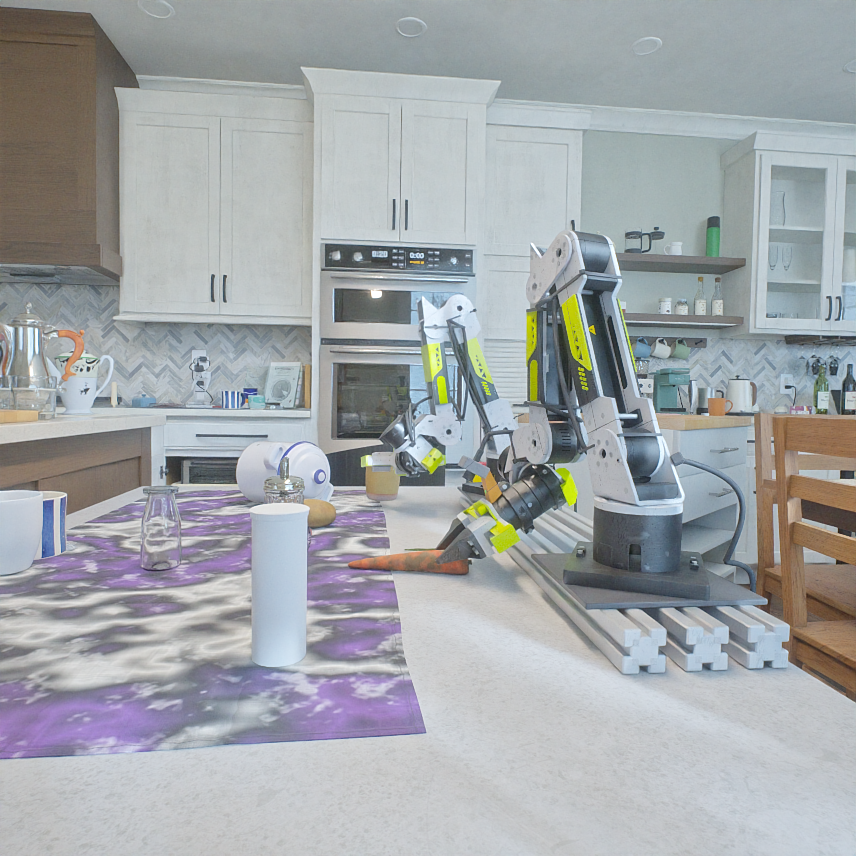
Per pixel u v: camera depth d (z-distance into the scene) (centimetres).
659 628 52.0
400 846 31.4
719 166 369.1
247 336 344.9
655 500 63.2
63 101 279.1
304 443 125.9
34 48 276.9
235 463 288.7
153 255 308.4
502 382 321.6
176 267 309.8
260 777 36.9
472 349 119.0
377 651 55.5
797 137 336.7
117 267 300.0
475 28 280.7
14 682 48.2
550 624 63.4
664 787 36.6
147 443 178.6
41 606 65.6
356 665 52.5
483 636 59.8
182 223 309.1
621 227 364.6
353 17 274.1
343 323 285.7
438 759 39.1
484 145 293.5
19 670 50.4
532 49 296.7
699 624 54.6
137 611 64.7
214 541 95.3
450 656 55.0
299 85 334.2
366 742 40.9
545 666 53.2
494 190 314.0
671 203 367.1
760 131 333.7
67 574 77.7
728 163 360.6
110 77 294.5
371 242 290.2
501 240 316.4
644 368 369.1
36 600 67.6
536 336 79.1
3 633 58.1
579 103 349.4
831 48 290.9
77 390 166.9
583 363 69.8
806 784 37.0
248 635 58.7
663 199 366.5
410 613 66.0
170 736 41.0
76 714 43.5
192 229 309.8
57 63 278.2
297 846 31.2
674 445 194.3
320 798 35.0
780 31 278.5
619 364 73.3
